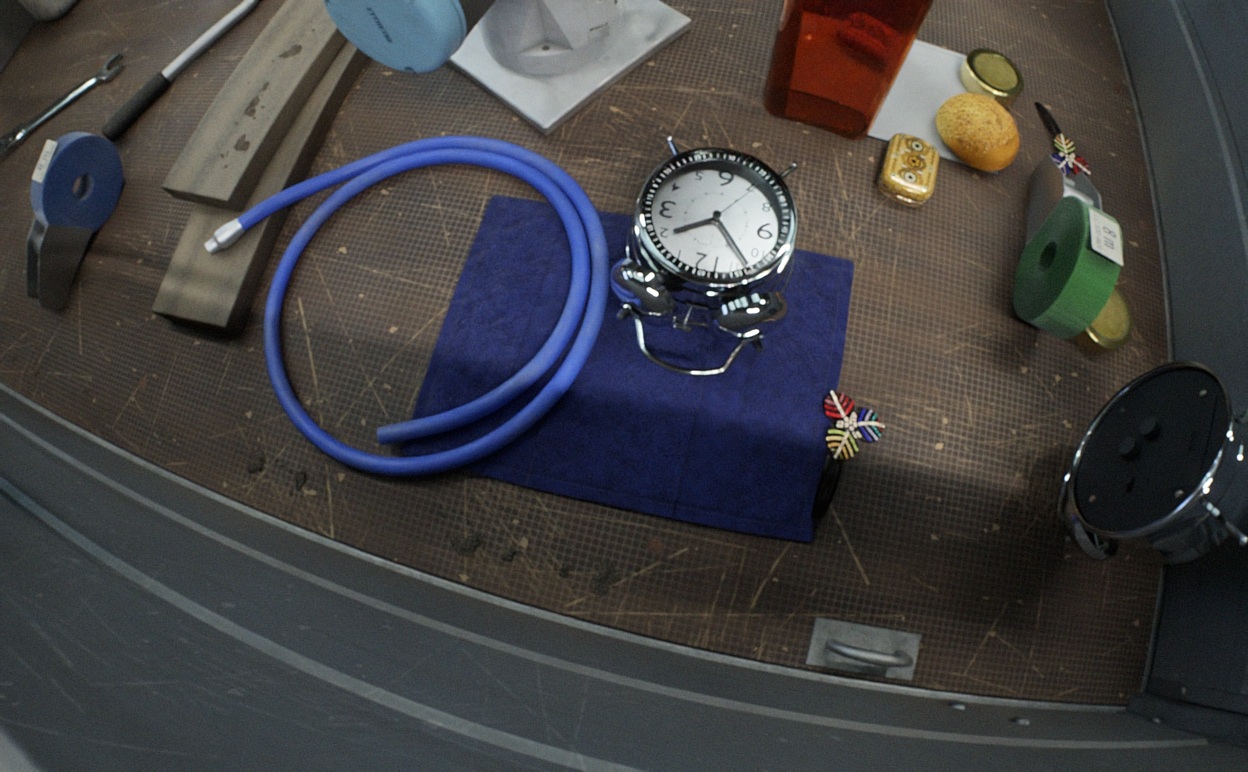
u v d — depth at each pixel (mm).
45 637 90
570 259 413
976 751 216
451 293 414
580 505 375
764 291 372
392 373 399
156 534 221
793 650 349
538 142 445
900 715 275
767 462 376
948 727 258
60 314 422
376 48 301
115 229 443
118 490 279
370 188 439
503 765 132
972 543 363
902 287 410
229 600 182
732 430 381
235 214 414
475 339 399
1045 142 446
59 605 109
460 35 291
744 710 251
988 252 417
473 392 389
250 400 396
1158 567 351
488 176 438
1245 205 315
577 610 358
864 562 362
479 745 146
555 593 361
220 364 404
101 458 333
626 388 390
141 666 105
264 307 415
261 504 376
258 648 157
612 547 368
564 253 414
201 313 392
